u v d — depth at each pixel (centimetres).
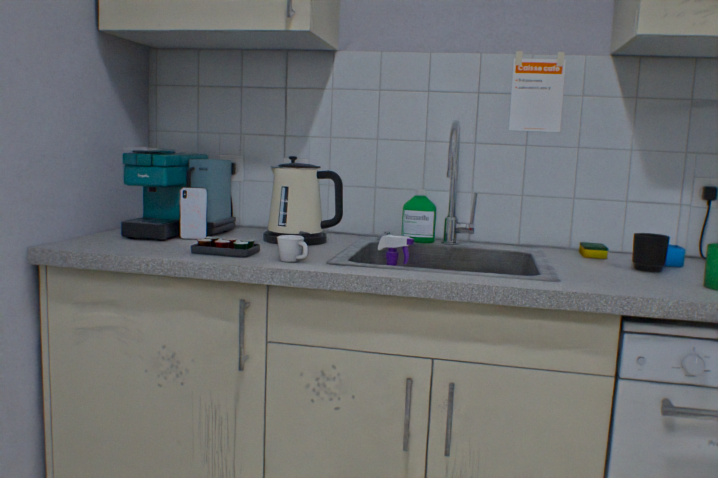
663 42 157.0
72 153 172.8
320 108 198.8
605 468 139.3
